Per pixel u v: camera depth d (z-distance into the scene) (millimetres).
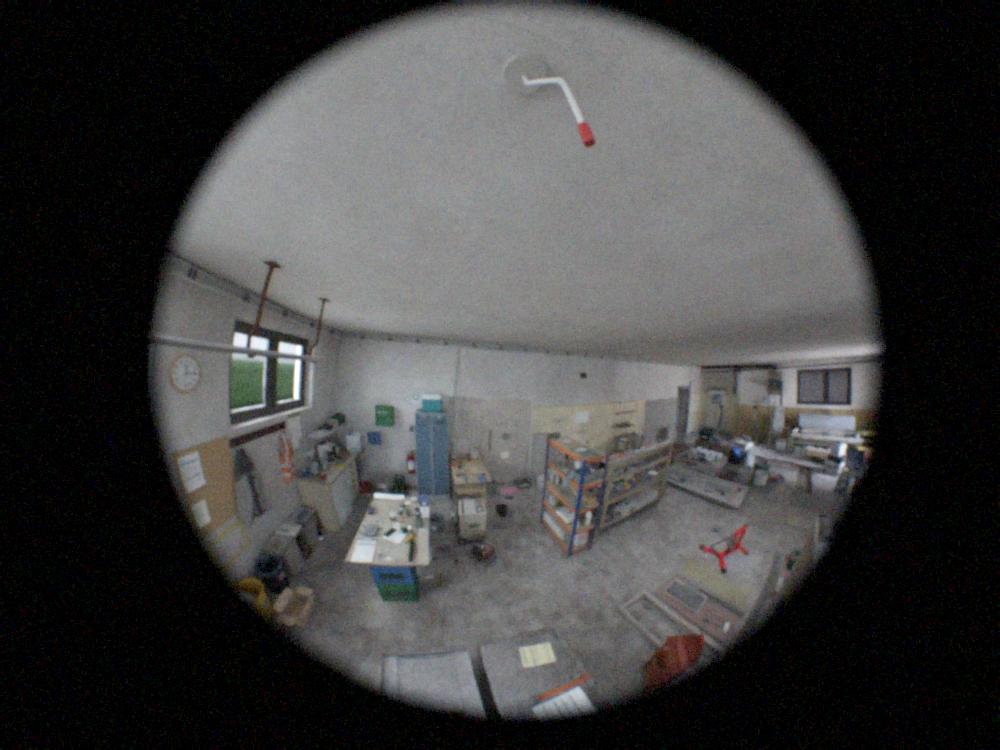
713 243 623
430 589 1328
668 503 2840
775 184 222
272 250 630
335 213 554
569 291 1439
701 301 1250
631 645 611
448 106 264
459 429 3974
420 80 183
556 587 1487
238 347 567
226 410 780
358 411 3284
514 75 190
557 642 577
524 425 4459
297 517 1332
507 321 2412
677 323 1908
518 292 1520
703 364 6903
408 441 3593
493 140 378
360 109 208
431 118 290
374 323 2577
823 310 661
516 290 1483
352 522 2035
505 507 3189
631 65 130
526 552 2102
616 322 2148
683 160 325
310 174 337
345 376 3237
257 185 256
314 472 1859
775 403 4193
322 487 1785
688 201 465
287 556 816
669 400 6601
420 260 1037
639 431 5873
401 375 3651
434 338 3838
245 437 959
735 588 710
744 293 943
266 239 532
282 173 276
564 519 2280
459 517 2226
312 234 632
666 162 354
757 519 1520
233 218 306
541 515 2800
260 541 700
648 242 756
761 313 1155
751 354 3359
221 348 444
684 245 705
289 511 1322
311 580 842
